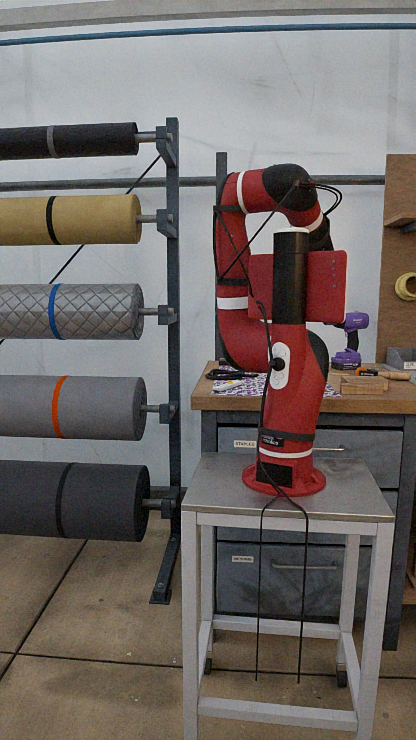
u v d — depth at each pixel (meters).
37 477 1.901
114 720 1.277
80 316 1.746
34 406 1.805
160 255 2.449
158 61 2.281
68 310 1.745
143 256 2.456
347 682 1.409
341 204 2.327
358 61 2.204
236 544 1.503
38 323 1.770
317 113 2.262
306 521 0.958
